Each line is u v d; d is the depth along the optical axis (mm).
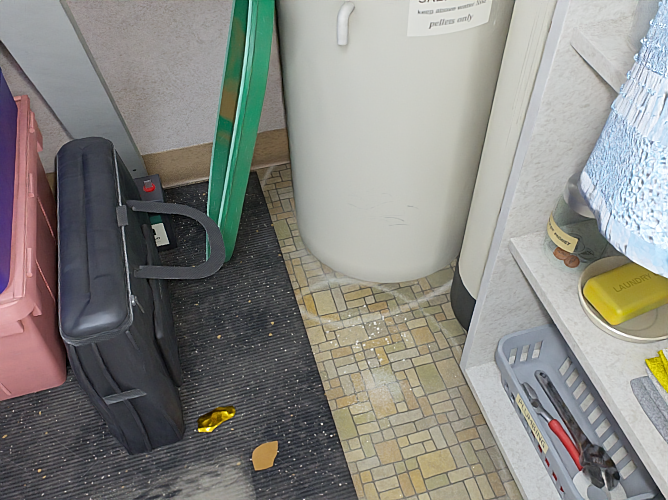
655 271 251
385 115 986
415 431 1103
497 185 959
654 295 695
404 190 1108
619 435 936
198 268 985
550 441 903
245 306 1272
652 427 659
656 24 280
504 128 894
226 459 1072
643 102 265
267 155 1529
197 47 1277
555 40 613
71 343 819
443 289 1299
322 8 891
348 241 1240
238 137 992
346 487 1036
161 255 1366
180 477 1054
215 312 1266
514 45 820
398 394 1148
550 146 718
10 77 1218
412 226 1185
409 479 1049
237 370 1180
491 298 931
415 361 1192
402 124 997
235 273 1327
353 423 1114
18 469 1069
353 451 1081
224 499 1029
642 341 699
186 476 1055
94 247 887
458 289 1206
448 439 1092
